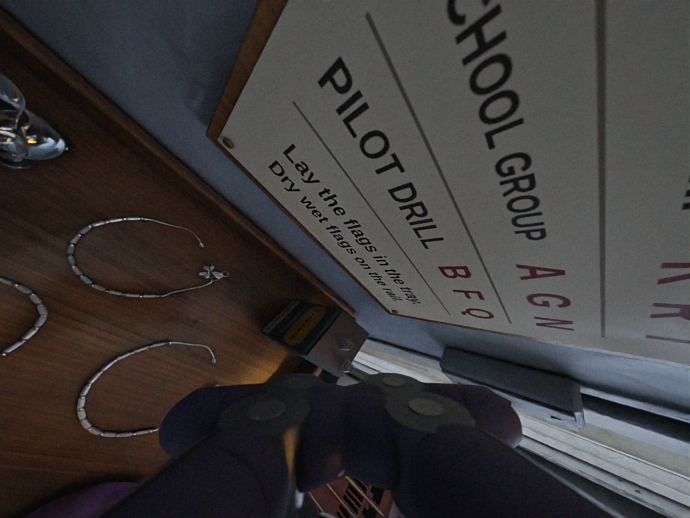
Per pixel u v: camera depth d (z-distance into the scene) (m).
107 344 0.169
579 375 0.178
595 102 0.052
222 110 0.109
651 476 0.542
